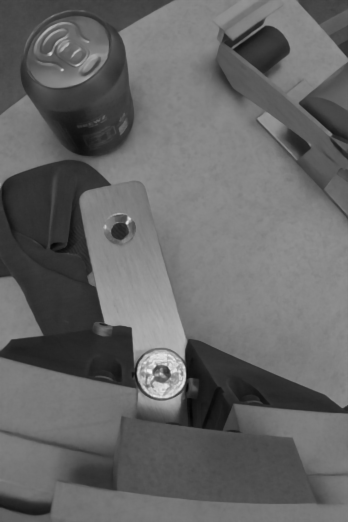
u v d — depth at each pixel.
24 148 0.321
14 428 0.062
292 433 0.085
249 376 0.120
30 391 0.071
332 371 0.352
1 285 0.309
